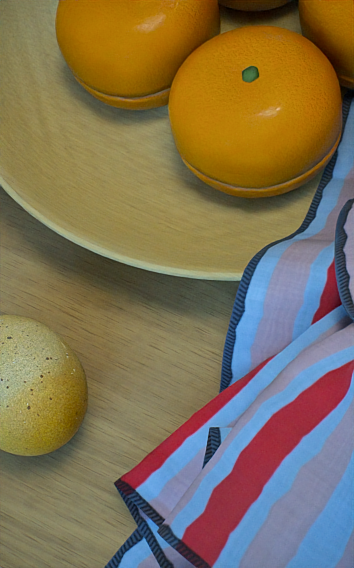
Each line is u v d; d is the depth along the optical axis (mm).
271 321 445
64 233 466
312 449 377
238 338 449
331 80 473
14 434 434
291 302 443
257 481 380
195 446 441
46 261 503
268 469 379
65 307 492
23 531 452
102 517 450
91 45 493
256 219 491
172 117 479
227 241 483
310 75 467
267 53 472
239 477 383
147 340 480
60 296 494
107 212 494
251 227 489
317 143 469
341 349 394
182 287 489
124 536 446
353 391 374
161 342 479
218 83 468
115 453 461
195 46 496
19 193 479
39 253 505
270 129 461
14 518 455
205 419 443
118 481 441
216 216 495
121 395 471
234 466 386
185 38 492
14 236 510
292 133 462
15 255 506
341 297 430
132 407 468
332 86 472
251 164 466
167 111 525
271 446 382
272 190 479
